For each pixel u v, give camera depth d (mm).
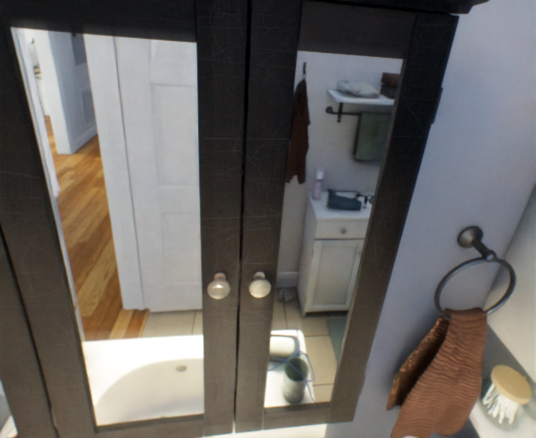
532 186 626
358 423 863
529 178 618
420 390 684
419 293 701
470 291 720
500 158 591
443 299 719
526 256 636
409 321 733
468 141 568
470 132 561
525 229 640
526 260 636
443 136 557
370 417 860
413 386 693
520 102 551
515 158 595
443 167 582
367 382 800
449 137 560
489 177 604
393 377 806
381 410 854
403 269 667
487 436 732
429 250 656
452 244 658
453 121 549
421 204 608
